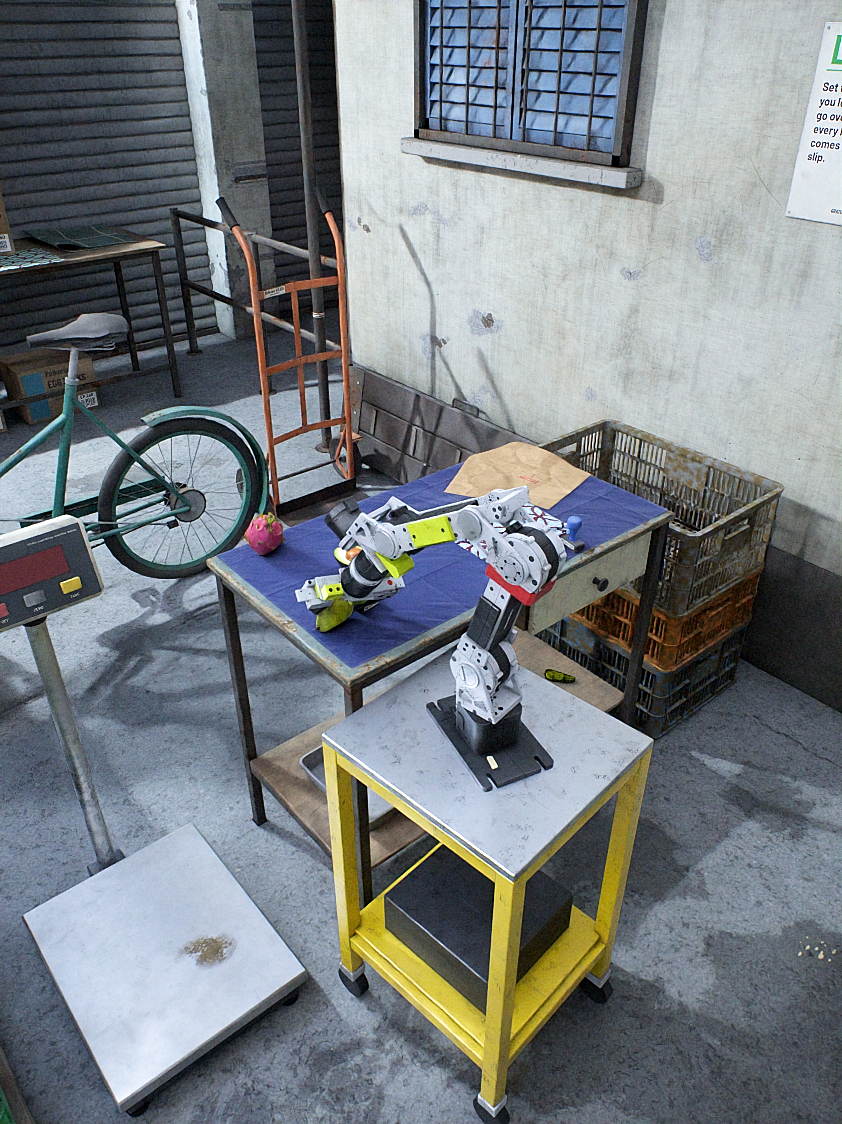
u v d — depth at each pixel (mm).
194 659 2728
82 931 1804
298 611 1605
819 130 1999
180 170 4960
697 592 2205
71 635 2834
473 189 2909
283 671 2678
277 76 5096
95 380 4402
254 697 2576
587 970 1635
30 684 2626
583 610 2511
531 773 1331
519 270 2877
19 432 4215
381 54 3022
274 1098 1622
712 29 2114
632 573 1918
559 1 2388
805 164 2050
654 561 1979
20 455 2547
